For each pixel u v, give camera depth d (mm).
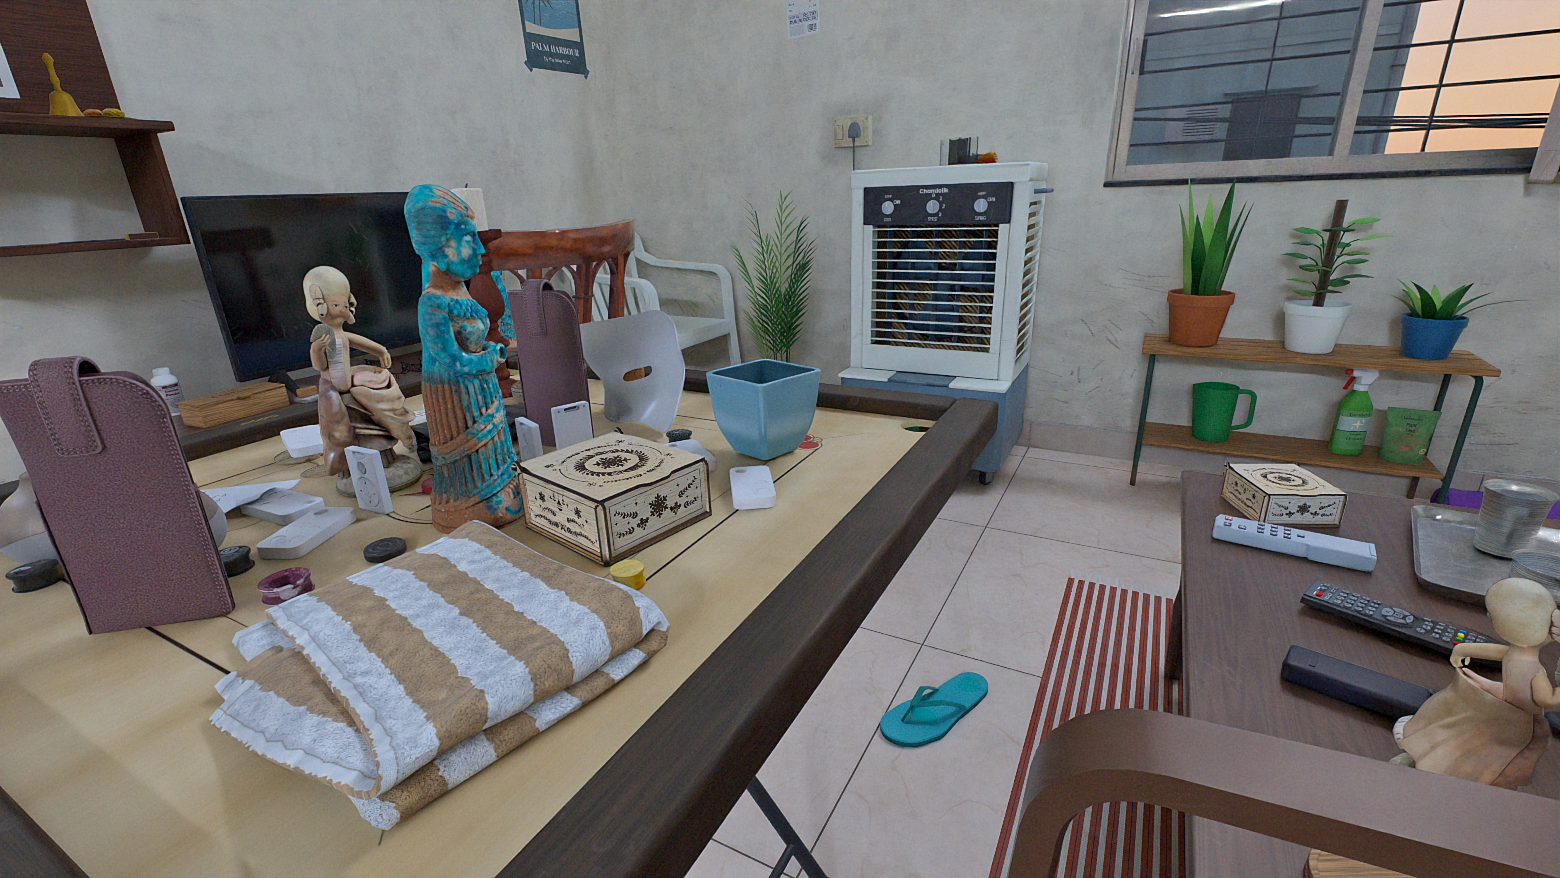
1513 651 528
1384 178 1882
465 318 555
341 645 404
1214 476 1240
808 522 587
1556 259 1774
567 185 2808
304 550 564
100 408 421
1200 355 1994
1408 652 773
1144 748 368
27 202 1489
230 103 1781
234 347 1678
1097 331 2345
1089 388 2415
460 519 583
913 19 2317
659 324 836
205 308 1794
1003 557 1825
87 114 1506
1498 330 1868
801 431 729
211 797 335
